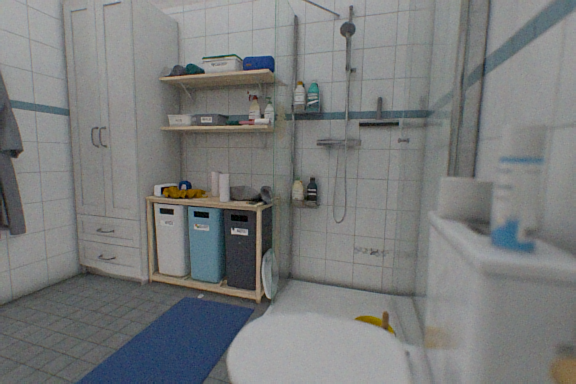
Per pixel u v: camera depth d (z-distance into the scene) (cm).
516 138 41.2
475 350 42.8
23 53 168.7
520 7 63.8
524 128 40.5
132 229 189.6
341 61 179.9
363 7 172.7
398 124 170.1
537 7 56.9
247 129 184.1
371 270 187.3
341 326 80.2
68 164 197.0
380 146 177.8
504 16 71.7
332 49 180.8
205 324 149.4
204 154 217.7
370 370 63.8
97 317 154.5
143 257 192.3
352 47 177.0
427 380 66.2
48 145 184.3
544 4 54.6
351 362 66.1
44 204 183.8
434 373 63.9
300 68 188.3
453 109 87.2
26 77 170.8
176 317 155.2
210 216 179.5
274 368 63.8
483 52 83.0
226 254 179.7
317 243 196.9
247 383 59.8
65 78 192.4
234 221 174.5
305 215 197.5
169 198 183.8
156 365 119.7
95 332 141.6
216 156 214.6
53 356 124.3
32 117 174.8
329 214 192.2
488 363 41.7
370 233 185.1
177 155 220.7
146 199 191.2
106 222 195.2
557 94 49.3
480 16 82.3
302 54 187.1
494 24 77.6
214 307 166.3
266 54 194.5
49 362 120.7
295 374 62.1
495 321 40.7
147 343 133.4
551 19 52.1
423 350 76.6
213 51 206.6
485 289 41.0
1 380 110.8
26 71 170.6
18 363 119.8
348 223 188.8
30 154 174.8
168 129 196.9
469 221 60.0
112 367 118.0
